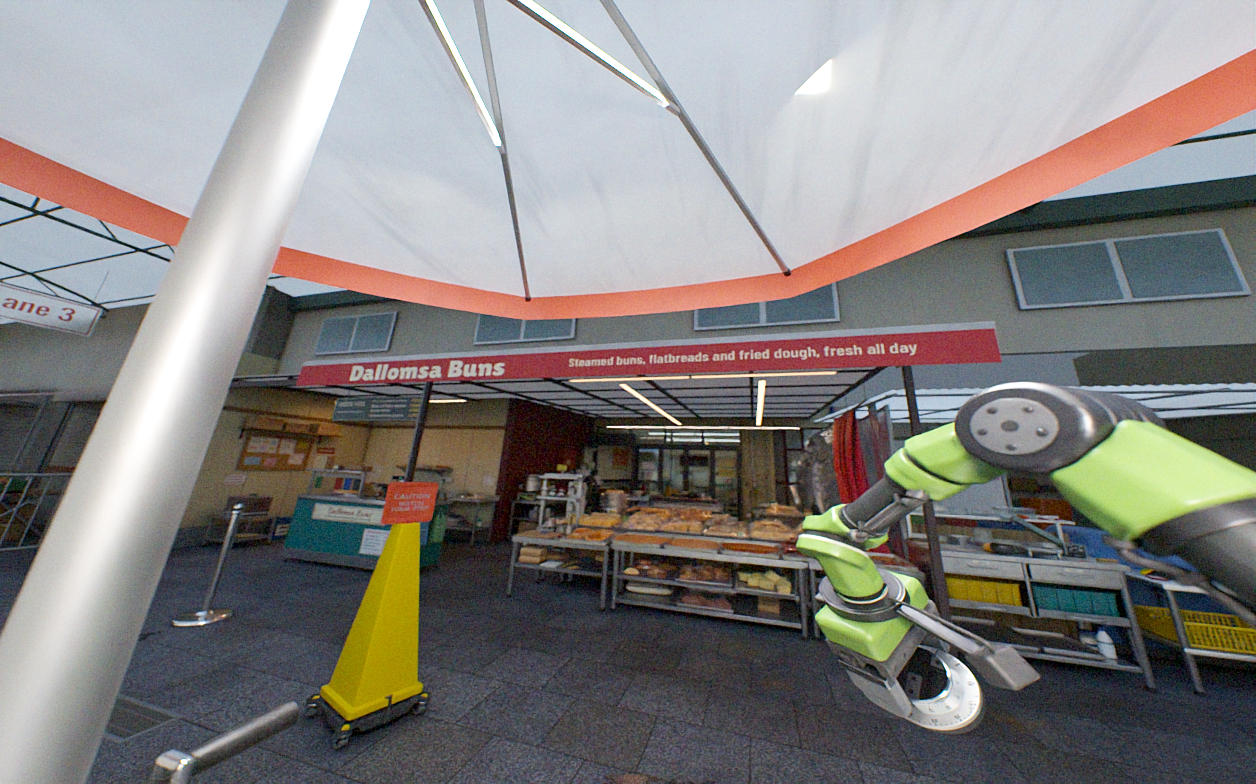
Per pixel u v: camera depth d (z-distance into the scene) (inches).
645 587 137.06
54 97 28.54
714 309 164.06
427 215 41.97
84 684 7.22
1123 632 112.92
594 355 91.92
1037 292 132.28
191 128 32.21
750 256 44.82
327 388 237.25
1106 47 22.45
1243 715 83.67
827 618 14.39
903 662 13.54
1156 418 8.39
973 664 11.39
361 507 171.17
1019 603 103.93
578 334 181.77
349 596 134.46
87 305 203.21
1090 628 114.02
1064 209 134.72
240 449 217.24
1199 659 107.96
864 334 76.30
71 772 7.08
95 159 33.20
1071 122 26.04
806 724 74.64
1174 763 67.97
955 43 23.71
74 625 7.20
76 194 33.73
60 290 276.74
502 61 29.58
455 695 79.44
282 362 236.08
